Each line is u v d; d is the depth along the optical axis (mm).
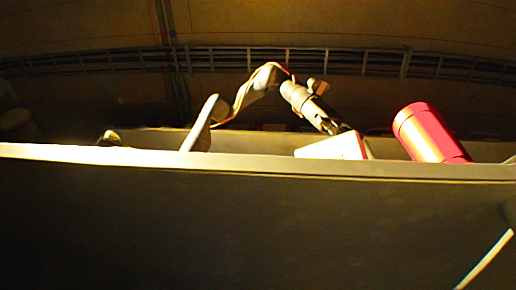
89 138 2643
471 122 2132
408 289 426
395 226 322
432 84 1974
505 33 1650
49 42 2030
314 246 362
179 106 2241
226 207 327
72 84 2264
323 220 326
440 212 301
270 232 351
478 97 1987
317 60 1848
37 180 336
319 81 715
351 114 2209
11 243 488
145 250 415
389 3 1667
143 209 347
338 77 2025
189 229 364
